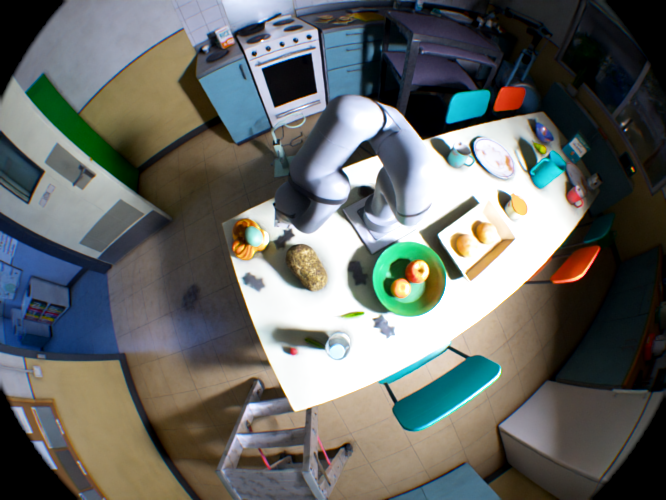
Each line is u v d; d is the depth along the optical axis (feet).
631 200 2.755
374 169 2.828
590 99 2.989
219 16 3.292
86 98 2.599
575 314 3.965
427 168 0.989
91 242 3.915
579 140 2.341
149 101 4.423
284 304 2.366
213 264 5.138
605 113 2.639
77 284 5.204
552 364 3.646
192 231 5.467
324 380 2.089
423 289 2.295
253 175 5.873
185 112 5.625
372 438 3.682
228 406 4.022
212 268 5.107
